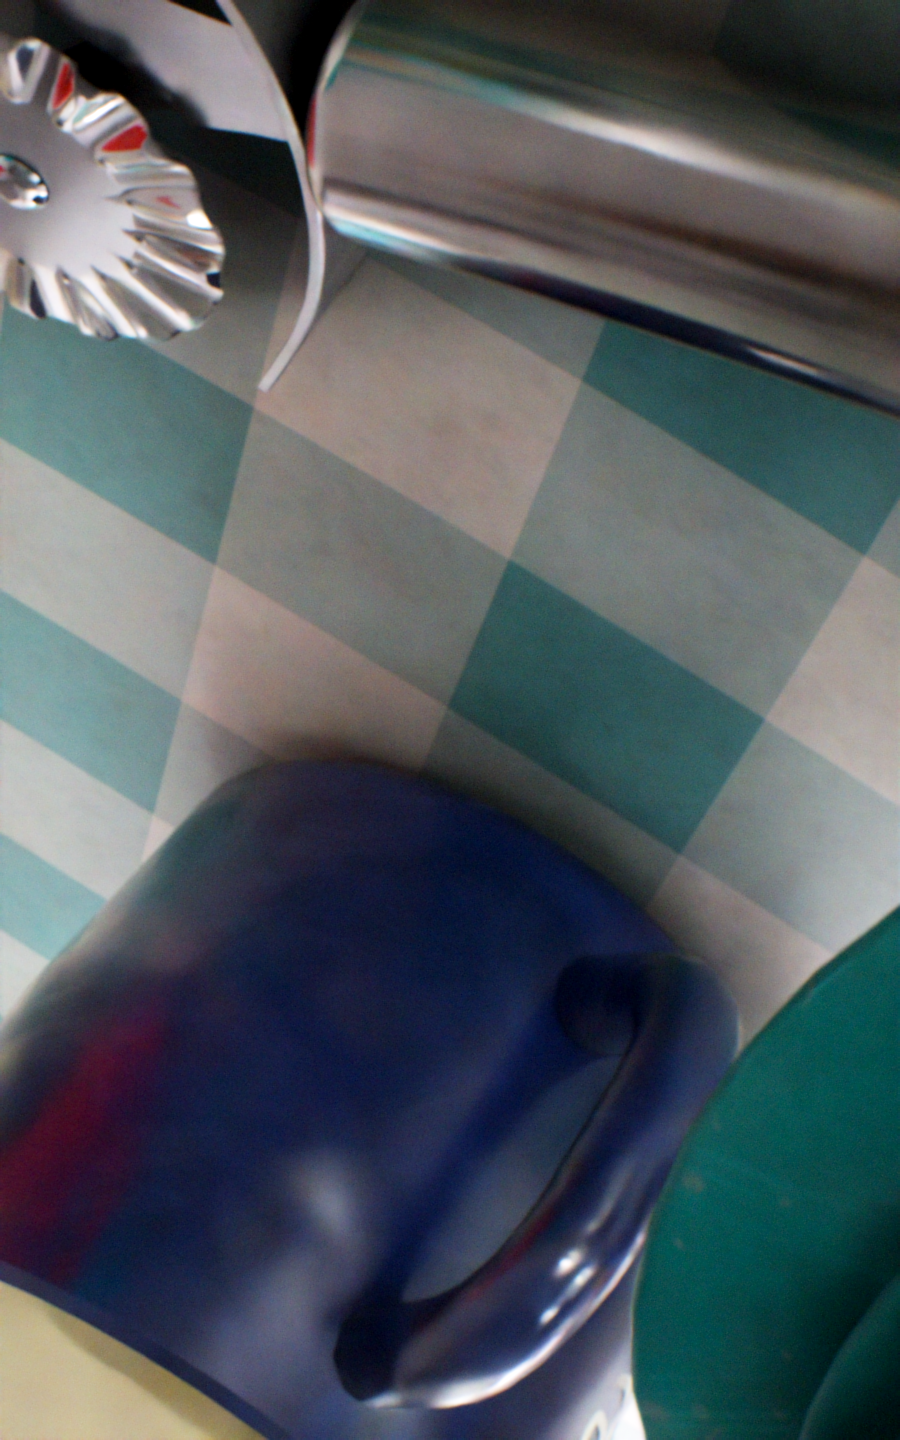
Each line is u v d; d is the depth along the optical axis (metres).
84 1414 0.354
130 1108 0.287
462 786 0.313
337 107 0.203
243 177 0.250
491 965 0.293
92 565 0.324
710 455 0.241
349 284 0.254
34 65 0.230
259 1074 0.285
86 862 0.390
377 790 0.309
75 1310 0.275
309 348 0.266
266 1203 0.278
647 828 0.296
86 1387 0.355
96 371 0.291
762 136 0.186
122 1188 0.281
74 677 0.349
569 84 0.193
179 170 0.232
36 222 0.253
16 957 0.433
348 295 0.255
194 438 0.290
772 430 0.233
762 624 0.256
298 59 0.207
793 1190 0.064
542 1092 0.288
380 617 0.296
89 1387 0.355
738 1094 0.065
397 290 0.250
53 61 0.228
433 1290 0.278
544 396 0.249
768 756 0.272
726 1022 0.260
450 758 0.310
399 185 0.203
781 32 0.195
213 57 0.218
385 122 0.201
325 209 0.210
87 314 0.262
